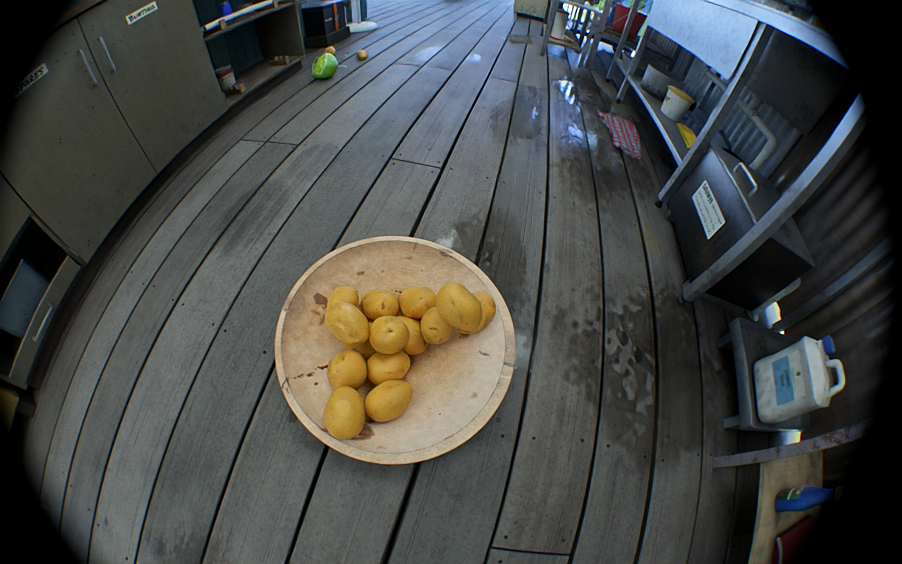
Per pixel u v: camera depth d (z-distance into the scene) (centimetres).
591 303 73.1
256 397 55.9
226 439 49.8
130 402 48.9
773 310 74.7
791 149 62.3
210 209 85.2
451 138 109.1
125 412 47.0
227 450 48.5
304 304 58.8
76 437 37.7
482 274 63.9
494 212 88.3
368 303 58.3
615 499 46.8
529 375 63.2
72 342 52.4
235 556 35.7
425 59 162.0
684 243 78.8
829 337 30.6
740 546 32.2
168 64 67.6
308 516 43.9
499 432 55.9
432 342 55.5
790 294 63.7
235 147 105.5
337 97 128.1
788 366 40.2
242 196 88.6
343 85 136.6
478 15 276.8
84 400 44.5
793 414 35.6
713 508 41.3
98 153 54.3
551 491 48.9
